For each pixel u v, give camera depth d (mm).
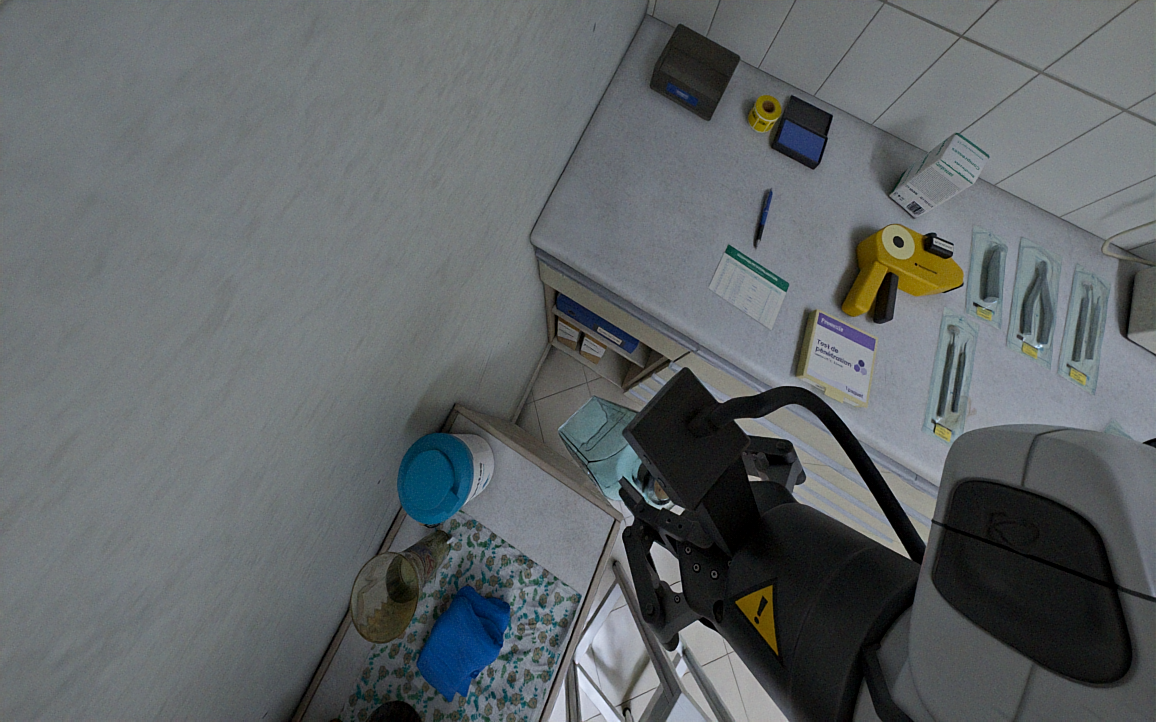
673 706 613
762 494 163
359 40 182
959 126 592
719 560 153
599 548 535
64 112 106
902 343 557
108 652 191
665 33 699
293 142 172
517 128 390
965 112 575
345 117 193
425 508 365
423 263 324
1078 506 58
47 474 137
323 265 219
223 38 133
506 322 681
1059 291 586
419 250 310
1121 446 62
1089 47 461
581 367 1456
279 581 317
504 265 535
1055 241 609
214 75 135
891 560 100
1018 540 63
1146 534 54
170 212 139
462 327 479
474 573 521
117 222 127
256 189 165
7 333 113
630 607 965
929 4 503
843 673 88
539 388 1431
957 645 68
